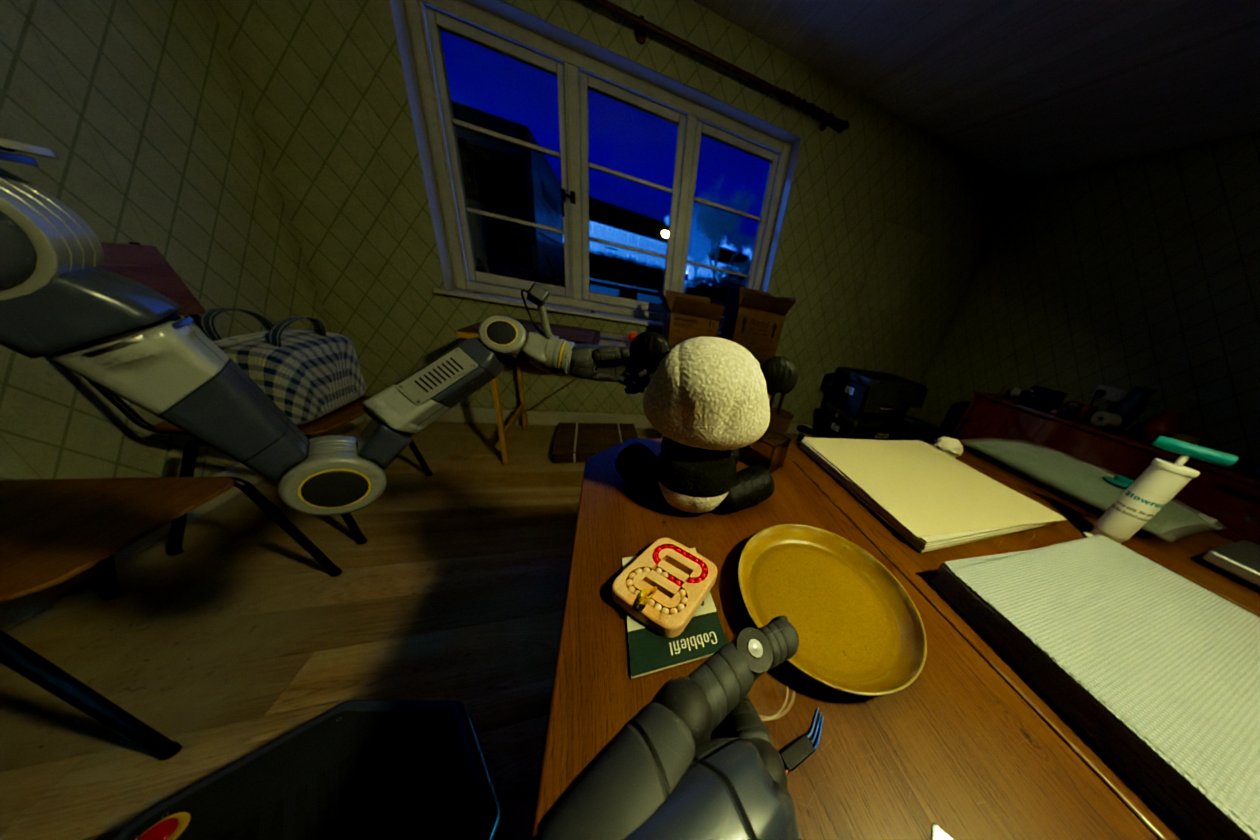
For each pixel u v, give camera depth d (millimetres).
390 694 789
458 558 1164
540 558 1230
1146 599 468
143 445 990
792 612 381
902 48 1513
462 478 1566
